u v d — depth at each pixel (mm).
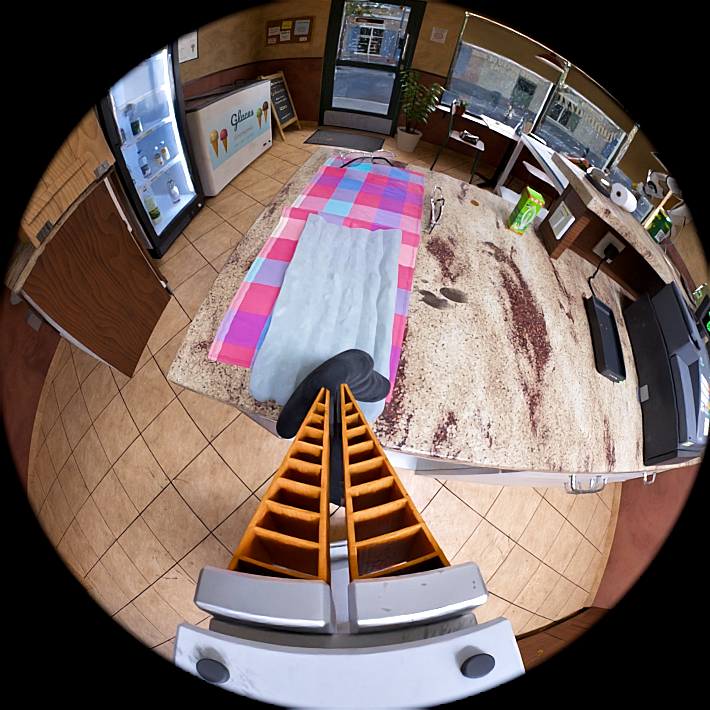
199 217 1655
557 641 433
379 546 56
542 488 1135
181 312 1317
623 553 712
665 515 518
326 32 1293
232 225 1635
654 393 319
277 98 1901
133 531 787
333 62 1718
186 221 1543
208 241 1554
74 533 615
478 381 332
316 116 2449
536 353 364
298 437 96
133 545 749
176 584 720
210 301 334
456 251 430
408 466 1031
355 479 85
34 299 395
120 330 971
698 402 208
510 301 400
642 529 667
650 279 436
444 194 512
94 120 299
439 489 1111
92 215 573
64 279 538
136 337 1110
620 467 295
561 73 965
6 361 482
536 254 476
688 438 182
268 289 350
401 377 322
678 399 240
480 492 1114
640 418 344
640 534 660
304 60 1676
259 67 1725
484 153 2424
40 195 250
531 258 465
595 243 467
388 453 1046
